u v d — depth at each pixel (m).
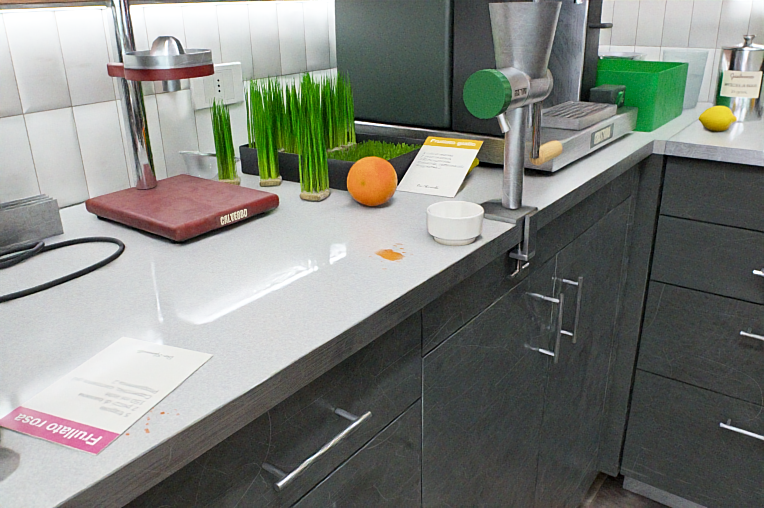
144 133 0.920
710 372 1.435
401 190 1.008
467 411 0.894
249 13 1.186
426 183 1.004
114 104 1.008
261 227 0.863
